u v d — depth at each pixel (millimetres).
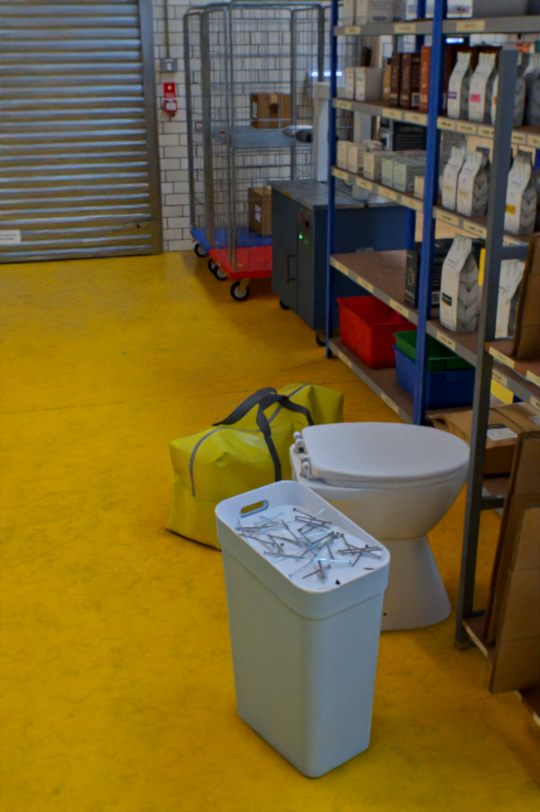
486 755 2137
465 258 3303
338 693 2016
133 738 2199
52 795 2033
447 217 3266
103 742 2187
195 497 3005
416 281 3662
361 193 4741
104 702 2320
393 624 2588
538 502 2173
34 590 2797
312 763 2055
